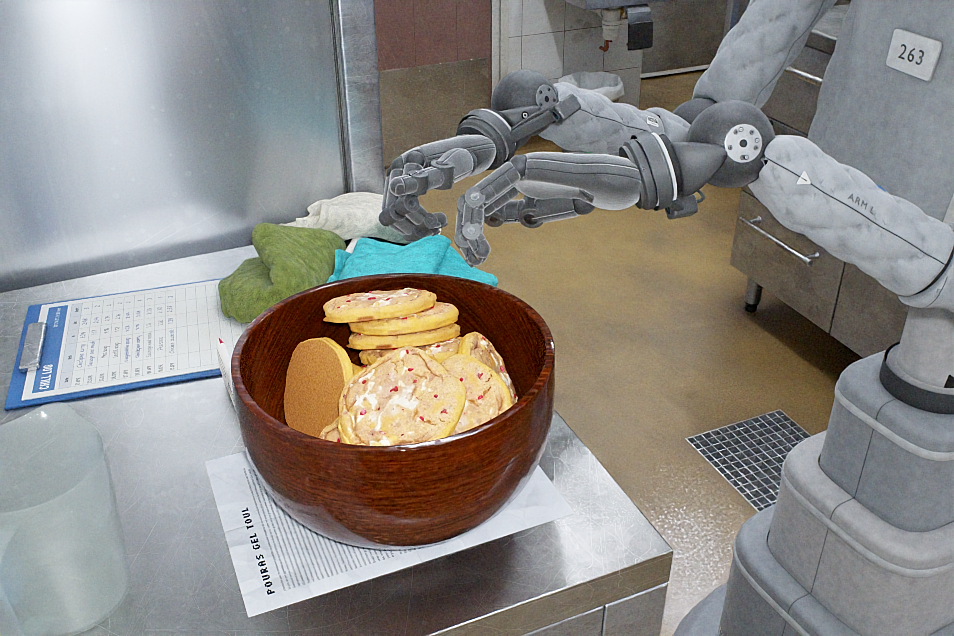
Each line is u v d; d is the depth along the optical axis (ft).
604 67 13.278
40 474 2.917
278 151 4.212
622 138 3.477
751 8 3.672
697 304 9.522
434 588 2.507
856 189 2.458
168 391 3.299
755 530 4.660
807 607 4.231
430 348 2.723
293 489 2.384
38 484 2.876
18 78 3.632
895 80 3.256
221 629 2.391
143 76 3.820
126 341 3.554
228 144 4.103
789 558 4.392
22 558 2.607
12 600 2.475
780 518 4.408
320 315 2.960
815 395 8.153
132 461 2.970
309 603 2.465
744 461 7.446
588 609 2.592
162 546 2.647
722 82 3.729
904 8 3.170
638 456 7.468
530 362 2.837
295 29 3.979
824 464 4.221
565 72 13.063
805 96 7.709
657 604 2.720
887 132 3.306
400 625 2.400
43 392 3.269
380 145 4.413
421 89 12.306
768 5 3.617
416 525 2.380
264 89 4.050
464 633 2.422
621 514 2.746
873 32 3.314
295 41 4.004
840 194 2.438
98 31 3.668
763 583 4.413
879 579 3.914
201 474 2.914
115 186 3.991
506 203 2.656
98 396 3.276
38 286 3.968
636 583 2.625
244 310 3.598
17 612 2.439
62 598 2.481
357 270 3.670
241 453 2.997
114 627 2.397
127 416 3.174
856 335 7.764
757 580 4.453
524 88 3.165
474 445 2.300
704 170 2.408
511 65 12.673
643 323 9.213
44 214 3.925
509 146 3.103
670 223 11.171
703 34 16.112
